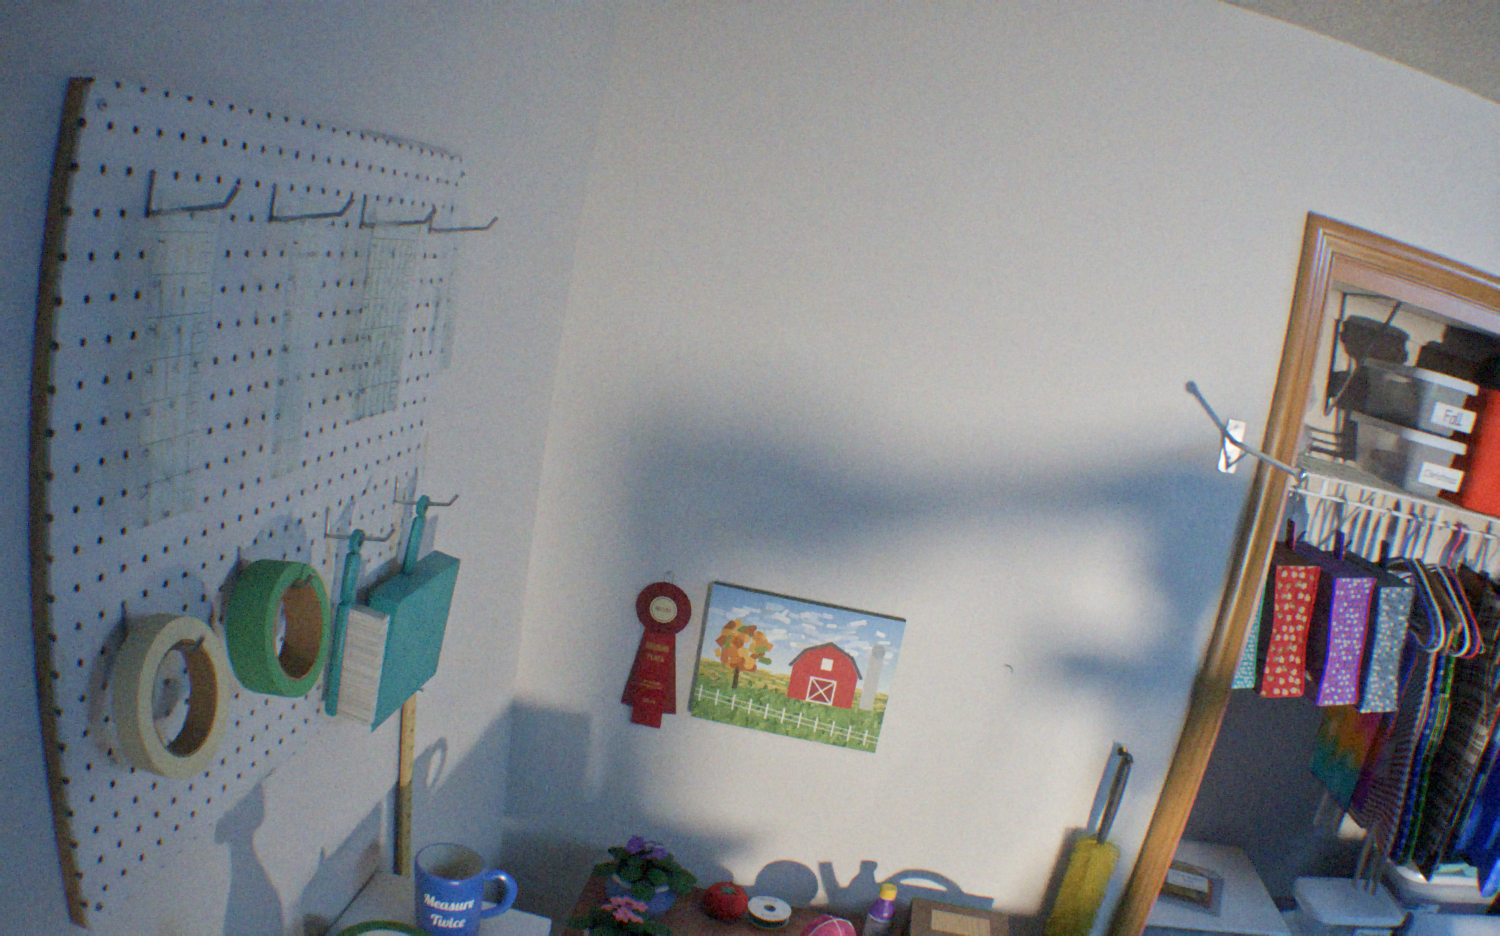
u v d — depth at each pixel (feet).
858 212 5.116
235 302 2.247
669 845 5.886
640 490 5.495
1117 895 5.688
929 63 4.933
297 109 2.404
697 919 5.542
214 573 2.377
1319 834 7.983
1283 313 4.979
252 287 2.308
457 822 5.048
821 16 4.937
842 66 4.979
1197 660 5.374
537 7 3.877
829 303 5.217
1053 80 4.884
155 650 1.914
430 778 4.534
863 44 4.946
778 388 5.324
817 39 4.963
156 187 1.812
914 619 5.483
